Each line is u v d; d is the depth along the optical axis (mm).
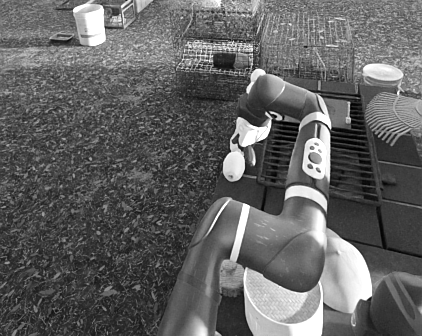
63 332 1770
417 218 1551
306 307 1176
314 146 1020
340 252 1314
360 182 2130
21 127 3136
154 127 3006
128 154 2750
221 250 831
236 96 3319
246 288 1234
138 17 5205
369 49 3949
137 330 1749
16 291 1949
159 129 2974
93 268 2013
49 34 4871
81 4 5871
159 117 3119
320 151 1010
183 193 2399
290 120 2086
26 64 4153
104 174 2592
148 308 1824
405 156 1846
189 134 2901
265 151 1898
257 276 1260
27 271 2028
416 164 1799
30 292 1937
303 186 938
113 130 3009
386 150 1887
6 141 2990
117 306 1842
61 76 3855
